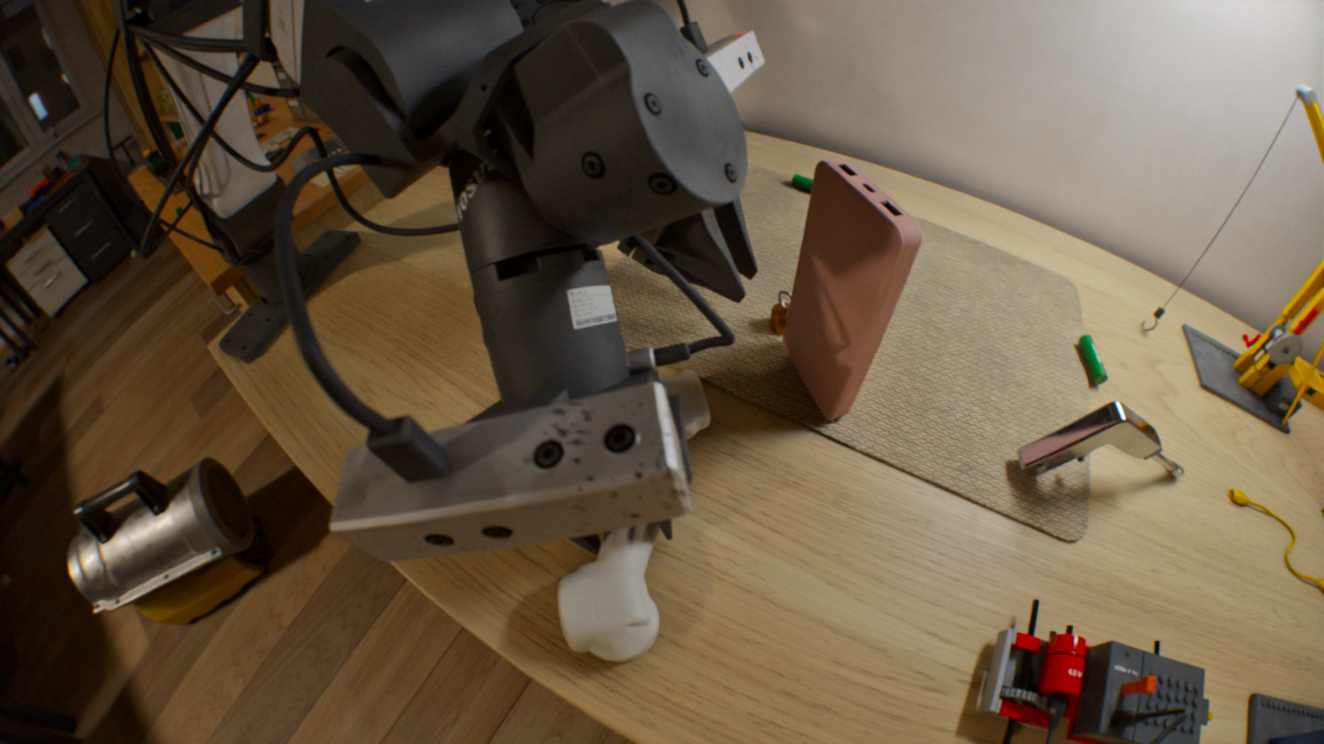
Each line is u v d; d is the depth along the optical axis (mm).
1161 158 366
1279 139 253
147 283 1776
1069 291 406
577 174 130
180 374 1321
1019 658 196
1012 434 301
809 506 279
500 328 170
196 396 1251
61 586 692
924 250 443
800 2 483
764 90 593
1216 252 378
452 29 134
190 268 1819
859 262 232
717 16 543
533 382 170
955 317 380
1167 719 128
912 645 219
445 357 362
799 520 273
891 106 523
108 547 550
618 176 124
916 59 466
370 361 360
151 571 610
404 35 120
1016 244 461
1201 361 334
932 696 198
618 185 127
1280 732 109
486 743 706
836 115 569
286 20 114
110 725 498
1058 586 228
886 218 202
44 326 1612
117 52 1045
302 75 133
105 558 538
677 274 194
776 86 580
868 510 275
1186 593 204
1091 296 406
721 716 202
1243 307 385
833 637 226
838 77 531
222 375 1318
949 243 452
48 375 1313
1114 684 149
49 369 1342
